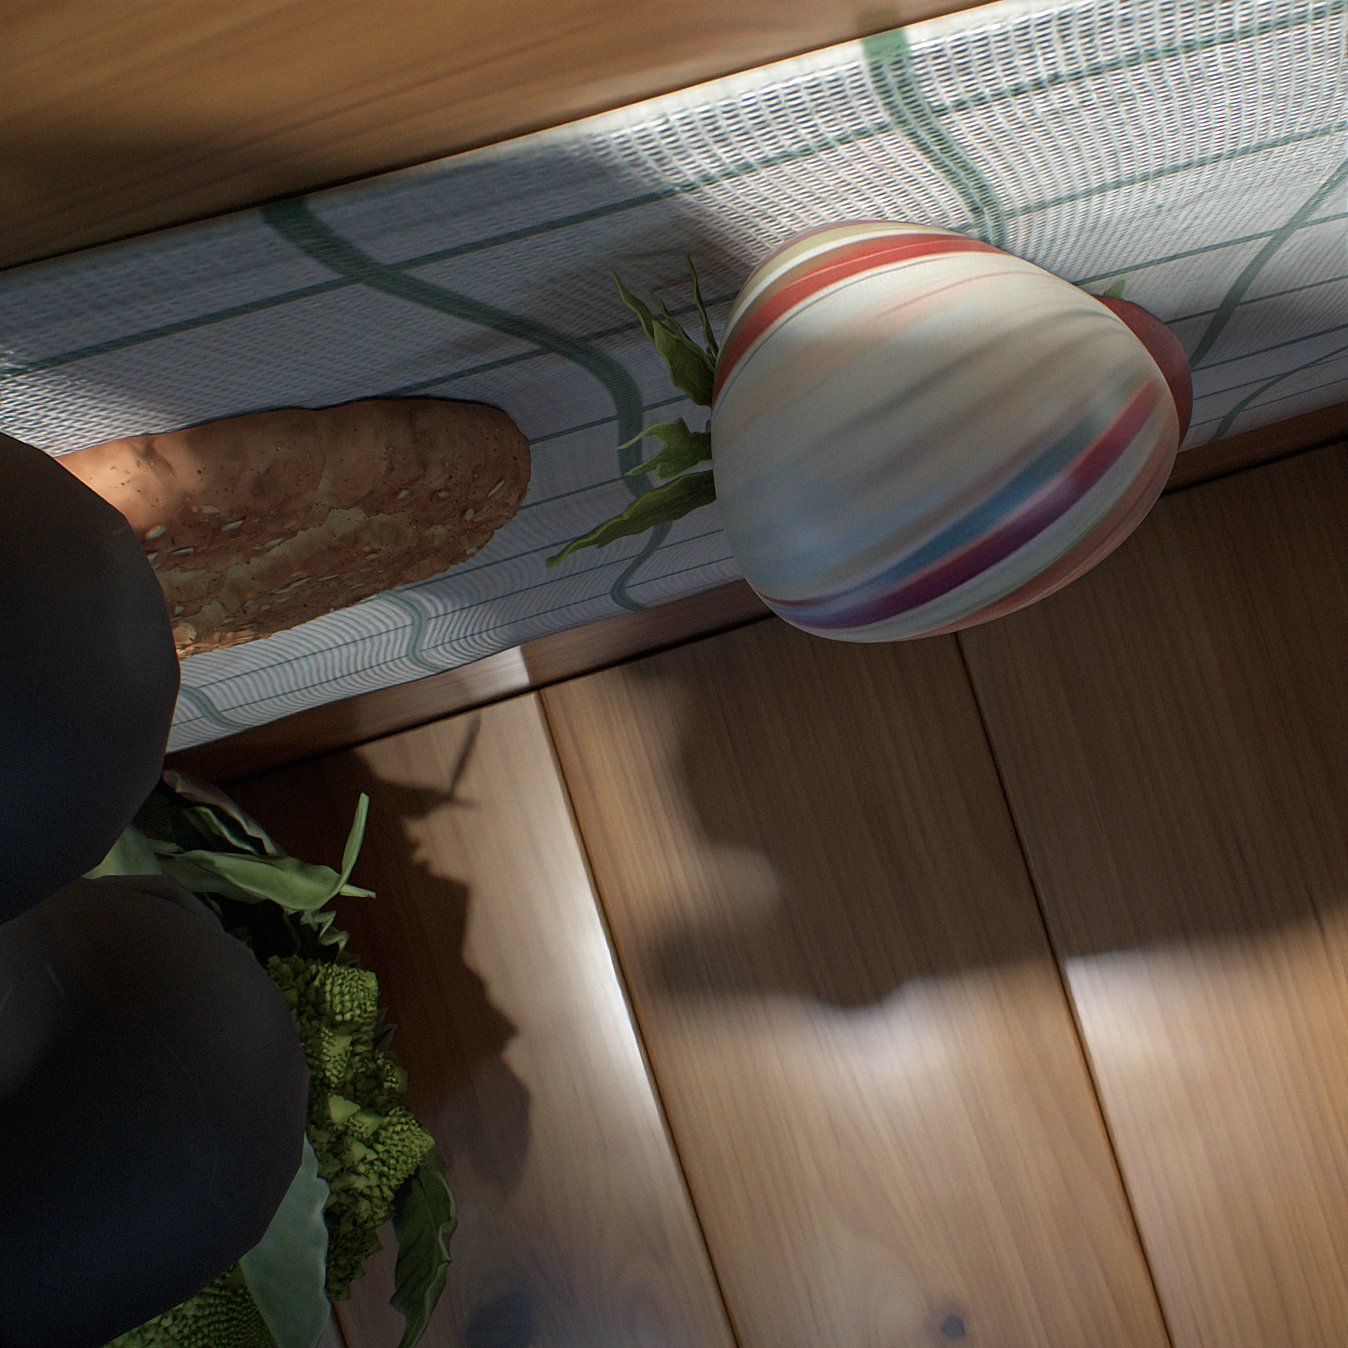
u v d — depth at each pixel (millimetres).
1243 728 605
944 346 175
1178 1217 600
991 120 181
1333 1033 599
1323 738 603
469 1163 614
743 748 614
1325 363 417
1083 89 179
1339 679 603
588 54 140
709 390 192
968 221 216
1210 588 607
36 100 119
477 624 425
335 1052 457
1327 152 232
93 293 152
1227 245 269
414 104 140
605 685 617
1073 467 178
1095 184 216
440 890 618
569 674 615
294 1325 435
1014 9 152
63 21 110
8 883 71
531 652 520
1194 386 391
